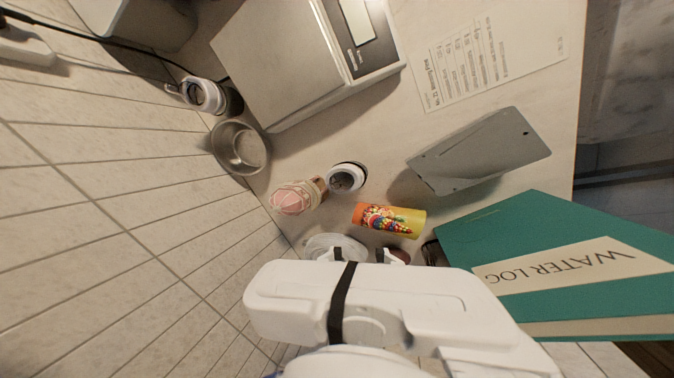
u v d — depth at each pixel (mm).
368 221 332
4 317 169
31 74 222
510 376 87
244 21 239
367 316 115
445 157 243
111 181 256
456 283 138
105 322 217
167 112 349
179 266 297
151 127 318
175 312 276
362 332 119
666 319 116
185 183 342
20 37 208
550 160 249
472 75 229
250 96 292
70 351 193
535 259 186
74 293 205
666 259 128
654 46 232
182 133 363
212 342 307
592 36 261
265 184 455
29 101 215
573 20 185
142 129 306
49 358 182
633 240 148
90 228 228
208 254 341
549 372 89
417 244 399
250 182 470
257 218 472
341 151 342
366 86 262
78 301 205
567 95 213
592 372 259
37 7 241
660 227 853
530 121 235
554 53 199
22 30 211
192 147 373
